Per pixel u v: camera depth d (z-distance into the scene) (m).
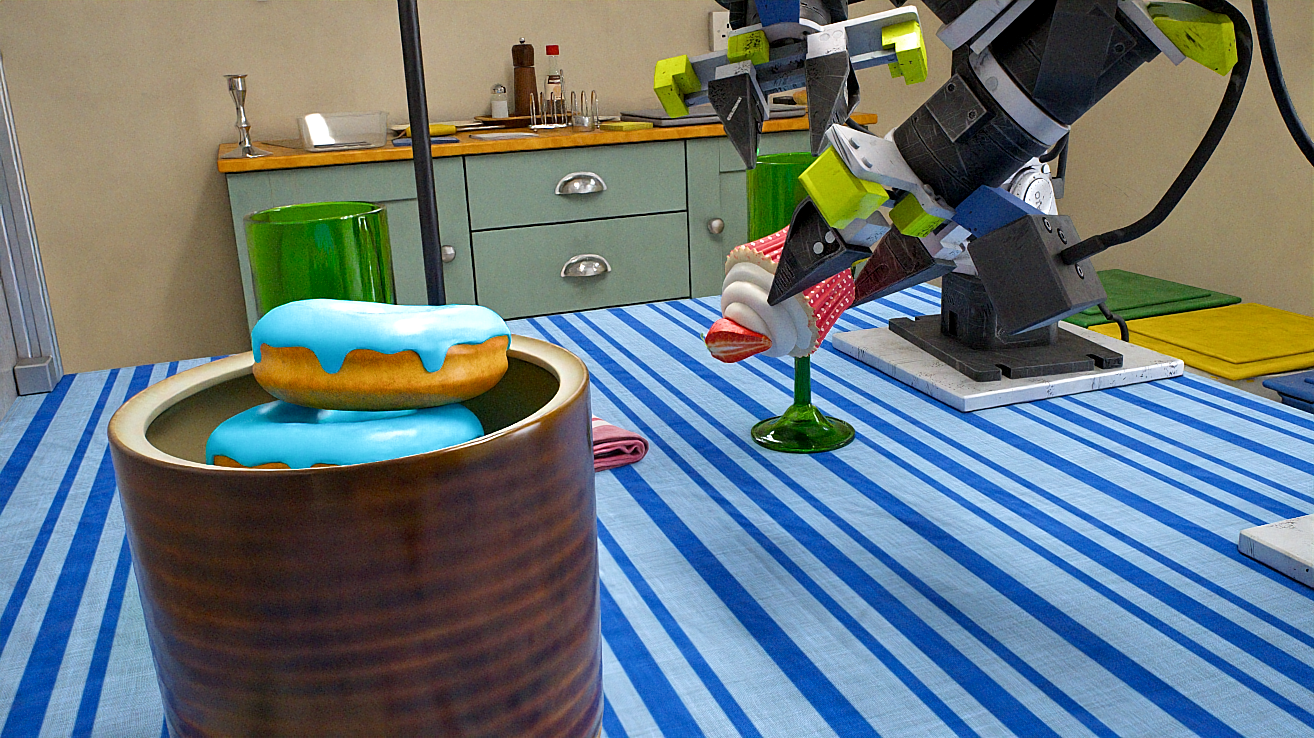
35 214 2.211
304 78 2.322
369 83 2.369
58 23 2.145
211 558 0.345
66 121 2.190
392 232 2.076
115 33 2.183
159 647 0.378
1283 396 1.581
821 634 0.544
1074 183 2.563
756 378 0.951
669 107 0.712
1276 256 2.080
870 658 0.521
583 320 1.172
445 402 0.405
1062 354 0.904
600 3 2.498
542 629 0.385
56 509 0.735
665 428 0.839
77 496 0.756
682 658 0.528
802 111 2.319
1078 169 2.544
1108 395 0.870
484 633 0.366
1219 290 2.214
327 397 0.387
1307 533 0.597
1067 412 0.836
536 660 0.385
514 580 0.370
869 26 0.673
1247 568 0.590
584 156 2.160
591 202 2.188
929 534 0.646
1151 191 2.347
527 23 2.453
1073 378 0.872
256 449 0.377
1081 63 0.472
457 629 0.360
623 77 2.558
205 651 0.358
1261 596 0.562
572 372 0.427
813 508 0.687
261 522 0.337
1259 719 0.464
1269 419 0.804
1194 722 0.464
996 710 0.478
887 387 0.912
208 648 0.357
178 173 2.283
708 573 0.610
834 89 0.645
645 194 2.223
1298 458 0.732
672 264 2.280
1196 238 2.251
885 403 0.874
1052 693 0.488
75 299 2.273
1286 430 0.782
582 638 0.410
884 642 0.534
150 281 2.314
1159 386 0.886
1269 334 1.805
